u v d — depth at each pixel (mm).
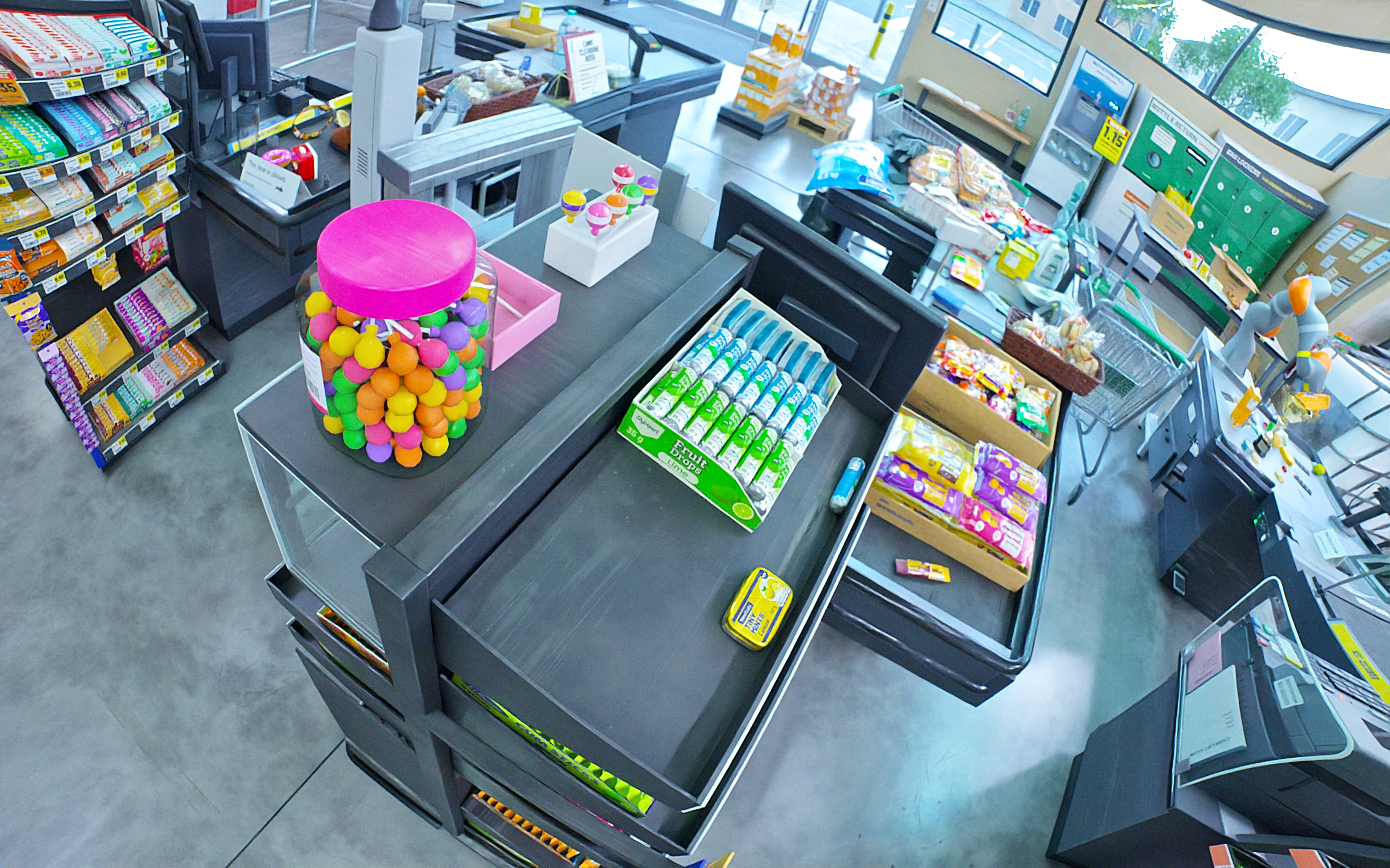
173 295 1971
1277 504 2030
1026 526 1395
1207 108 4795
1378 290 3620
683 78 3054
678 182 1026
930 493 1362
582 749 573
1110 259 4770
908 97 6739
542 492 696
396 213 515
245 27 1618
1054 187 5986
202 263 2129
